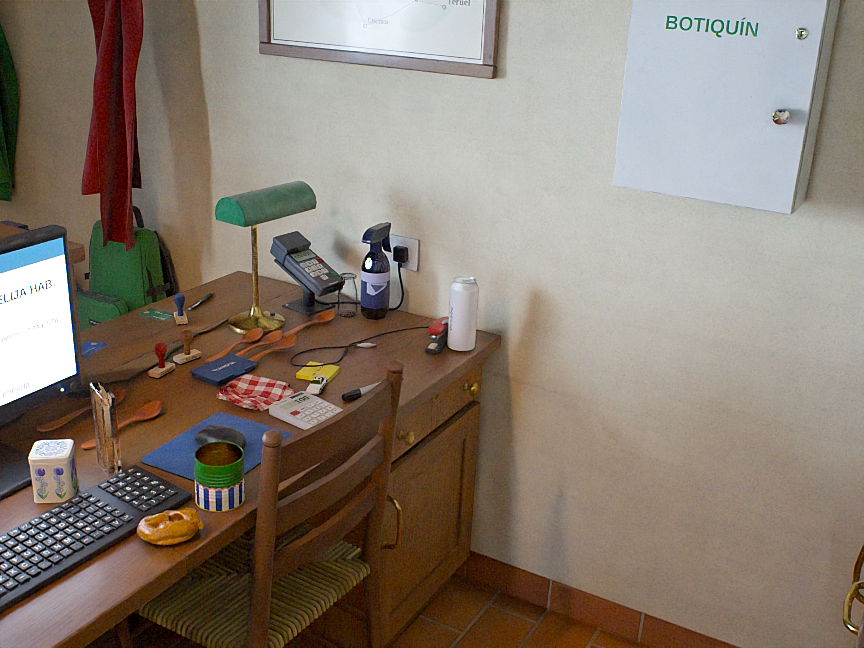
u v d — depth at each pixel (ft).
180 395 6.430
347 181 8.121
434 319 7.950
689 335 6.980
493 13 6.909
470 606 8.362
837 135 6.067
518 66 7.034
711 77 5.856
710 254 6.725
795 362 6.637
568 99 6.916
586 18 6.665
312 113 8.091
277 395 6.406
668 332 7.057
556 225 7.267
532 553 8.296
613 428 7.525
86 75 9.350
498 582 8.554
